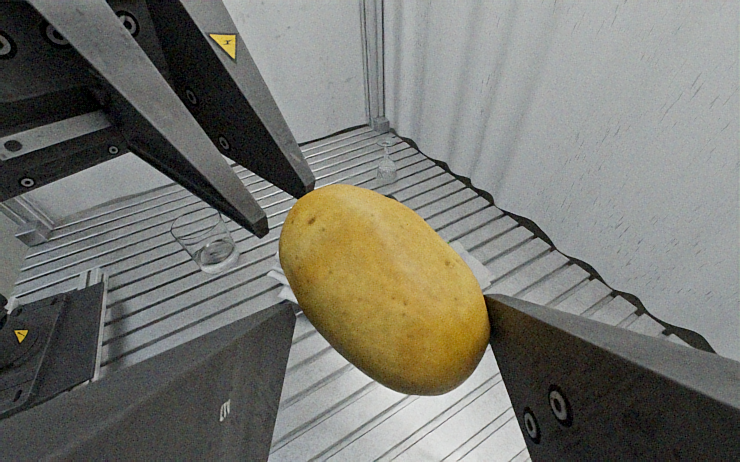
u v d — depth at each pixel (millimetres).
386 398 391
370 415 378
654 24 339
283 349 99
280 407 401
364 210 90
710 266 370
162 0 97
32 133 102
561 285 497
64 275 575
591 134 442
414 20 672
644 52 355
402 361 85
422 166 772
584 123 448
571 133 472
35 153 109
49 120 106
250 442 71
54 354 422
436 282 88
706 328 417
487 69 555
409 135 878
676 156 364
